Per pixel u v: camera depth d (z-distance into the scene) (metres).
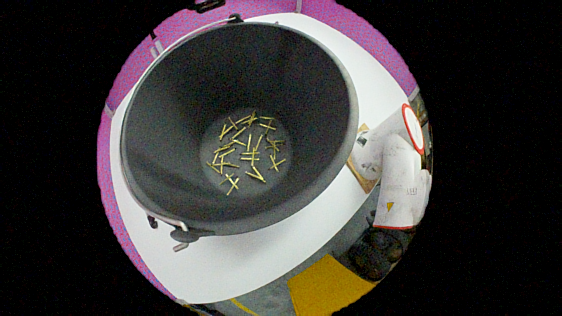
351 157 0.356
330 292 0.521
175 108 0.237
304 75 0.210
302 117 0.278
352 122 0.107
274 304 0.885
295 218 0.334
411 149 0.153
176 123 0.252
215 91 0.306
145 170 0.130
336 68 0.135
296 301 0.606
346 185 0.354
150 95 0.162
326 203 0.343
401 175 0.160
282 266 0.298
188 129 0.299
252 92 0.339
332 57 0.134
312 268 0.973
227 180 0.352
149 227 0.313
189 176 0.254
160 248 0.296
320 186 0.093
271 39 0.187
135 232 0.298
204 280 0.277
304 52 0.174
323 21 0.638
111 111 0.410
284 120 0.368
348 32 0.561
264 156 0.368
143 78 0.132
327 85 0.166
